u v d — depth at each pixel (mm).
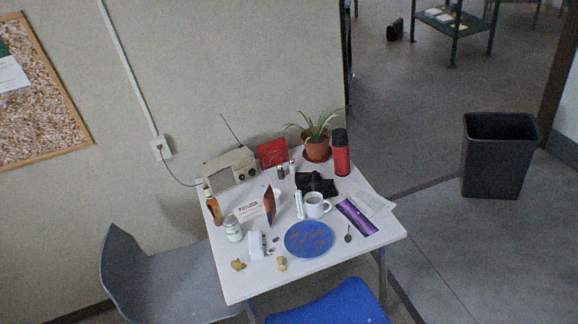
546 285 2206
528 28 4466
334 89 2094
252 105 1988
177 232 2281
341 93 2122
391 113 3598
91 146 1834
